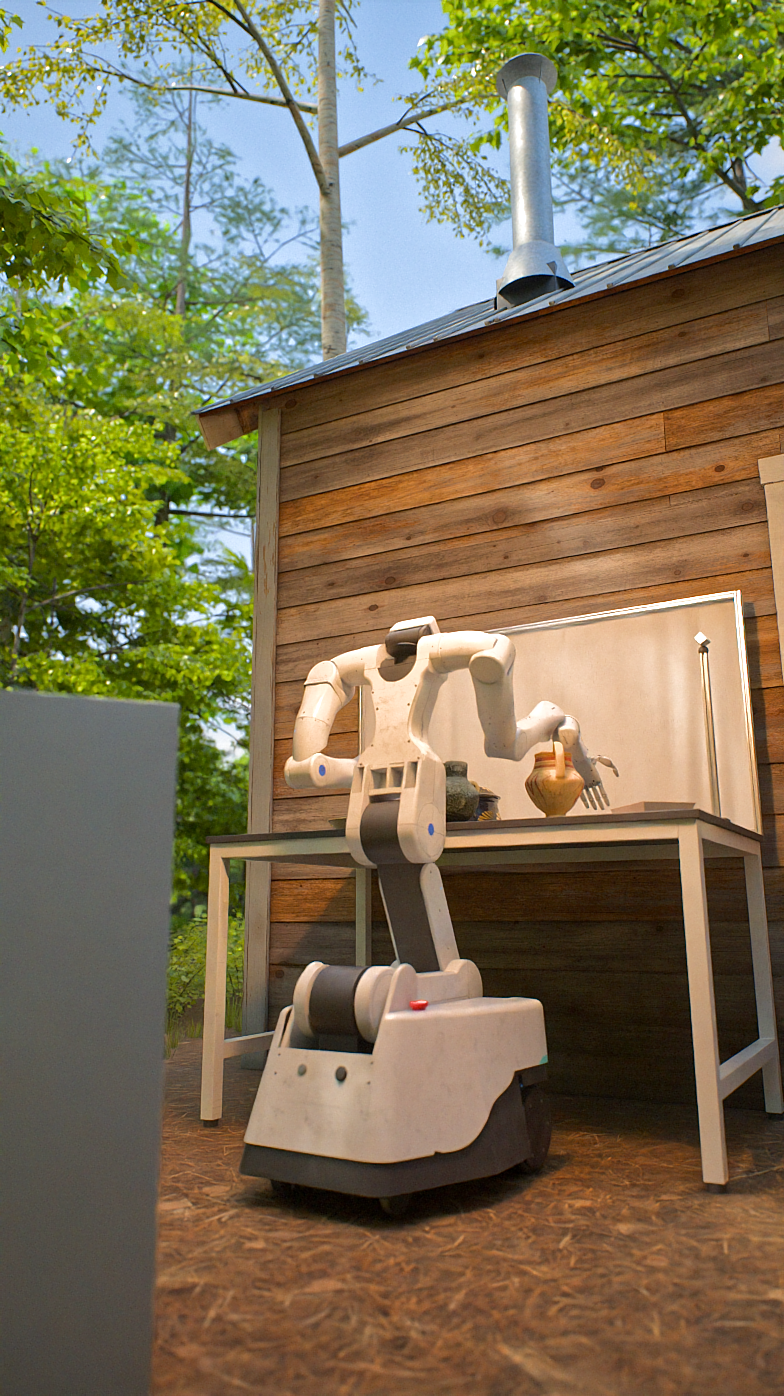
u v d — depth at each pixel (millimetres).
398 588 3837
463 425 3842
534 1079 2187
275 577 4109
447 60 10944
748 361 3345
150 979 1204
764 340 3327
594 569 3461
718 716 3091
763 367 3314
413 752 2311
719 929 3034
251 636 18003
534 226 4724
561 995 3221
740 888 3026
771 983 2835
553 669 3414
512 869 3383
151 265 18413
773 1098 2754
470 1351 1302
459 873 3472
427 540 3809
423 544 3822
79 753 1225
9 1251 1084
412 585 3810
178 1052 4156
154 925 1219
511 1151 2030
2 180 17234
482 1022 2090
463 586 3699
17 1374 1064
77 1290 1104
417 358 4010
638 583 3370
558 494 3585
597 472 3531
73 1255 1109
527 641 3480
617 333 3596
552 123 12240
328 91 8148
